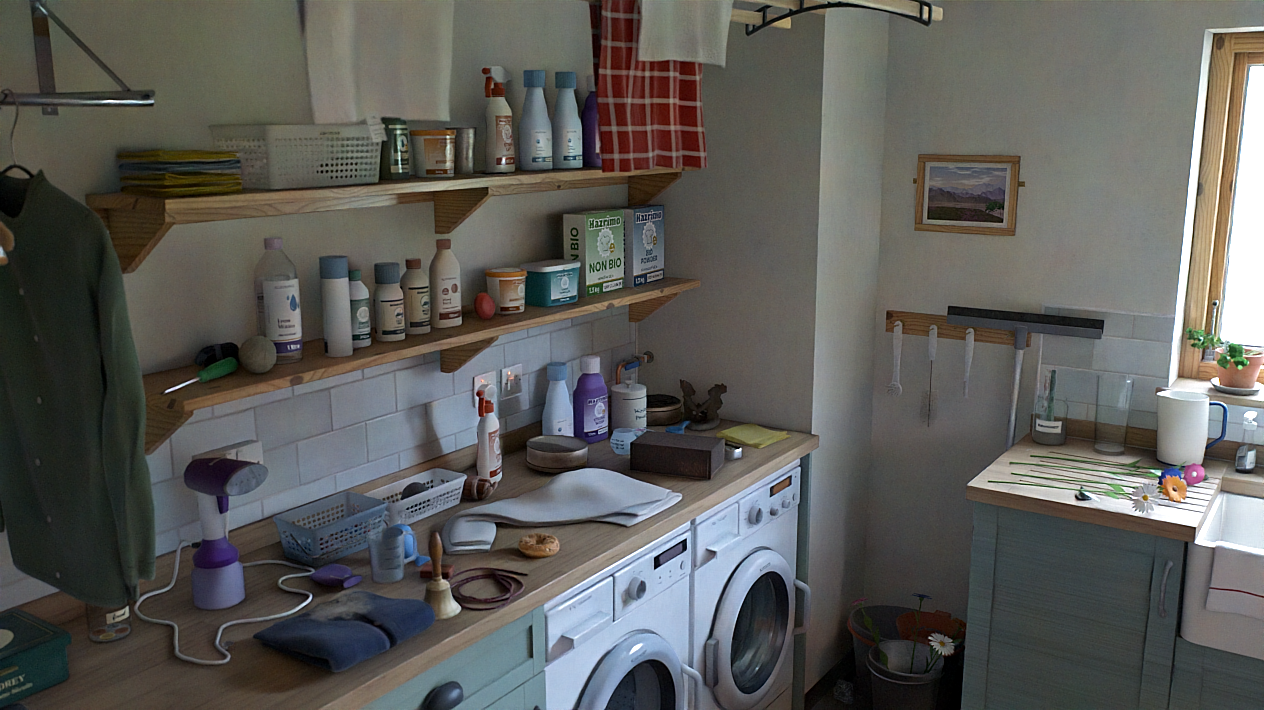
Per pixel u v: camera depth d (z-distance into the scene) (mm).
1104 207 3099
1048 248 3205
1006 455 3075
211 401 1966
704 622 2864
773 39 3090
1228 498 2881
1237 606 2514
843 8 3080
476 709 2084
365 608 1983
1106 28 3016
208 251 2211
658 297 3368
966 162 3282
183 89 2125
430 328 2574
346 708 1778
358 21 1374
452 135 2483
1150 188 3023
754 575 2974
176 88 2113
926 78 3322
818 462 3303
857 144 3268
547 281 2843
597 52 1948
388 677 1849
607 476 2718
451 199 2651
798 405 3248
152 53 2064
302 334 2430
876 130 3374
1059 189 3159
